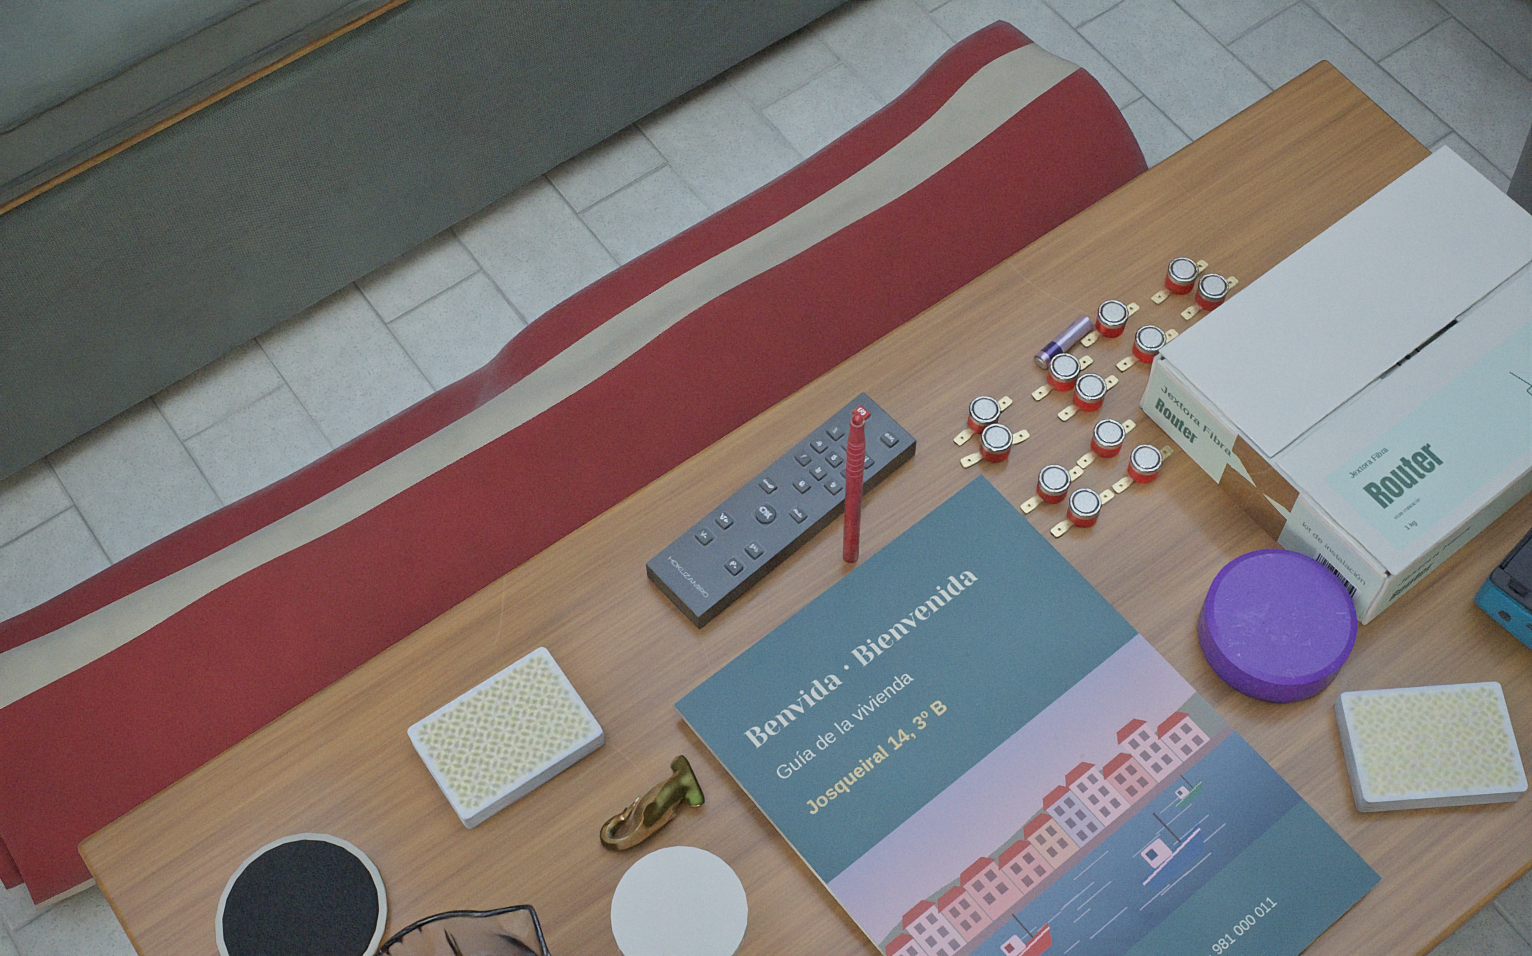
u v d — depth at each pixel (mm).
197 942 1029
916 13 1883
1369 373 1118
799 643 1089
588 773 1072
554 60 1638
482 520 1497
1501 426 1099
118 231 1472
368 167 1593
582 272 1742
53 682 1424
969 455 1163
